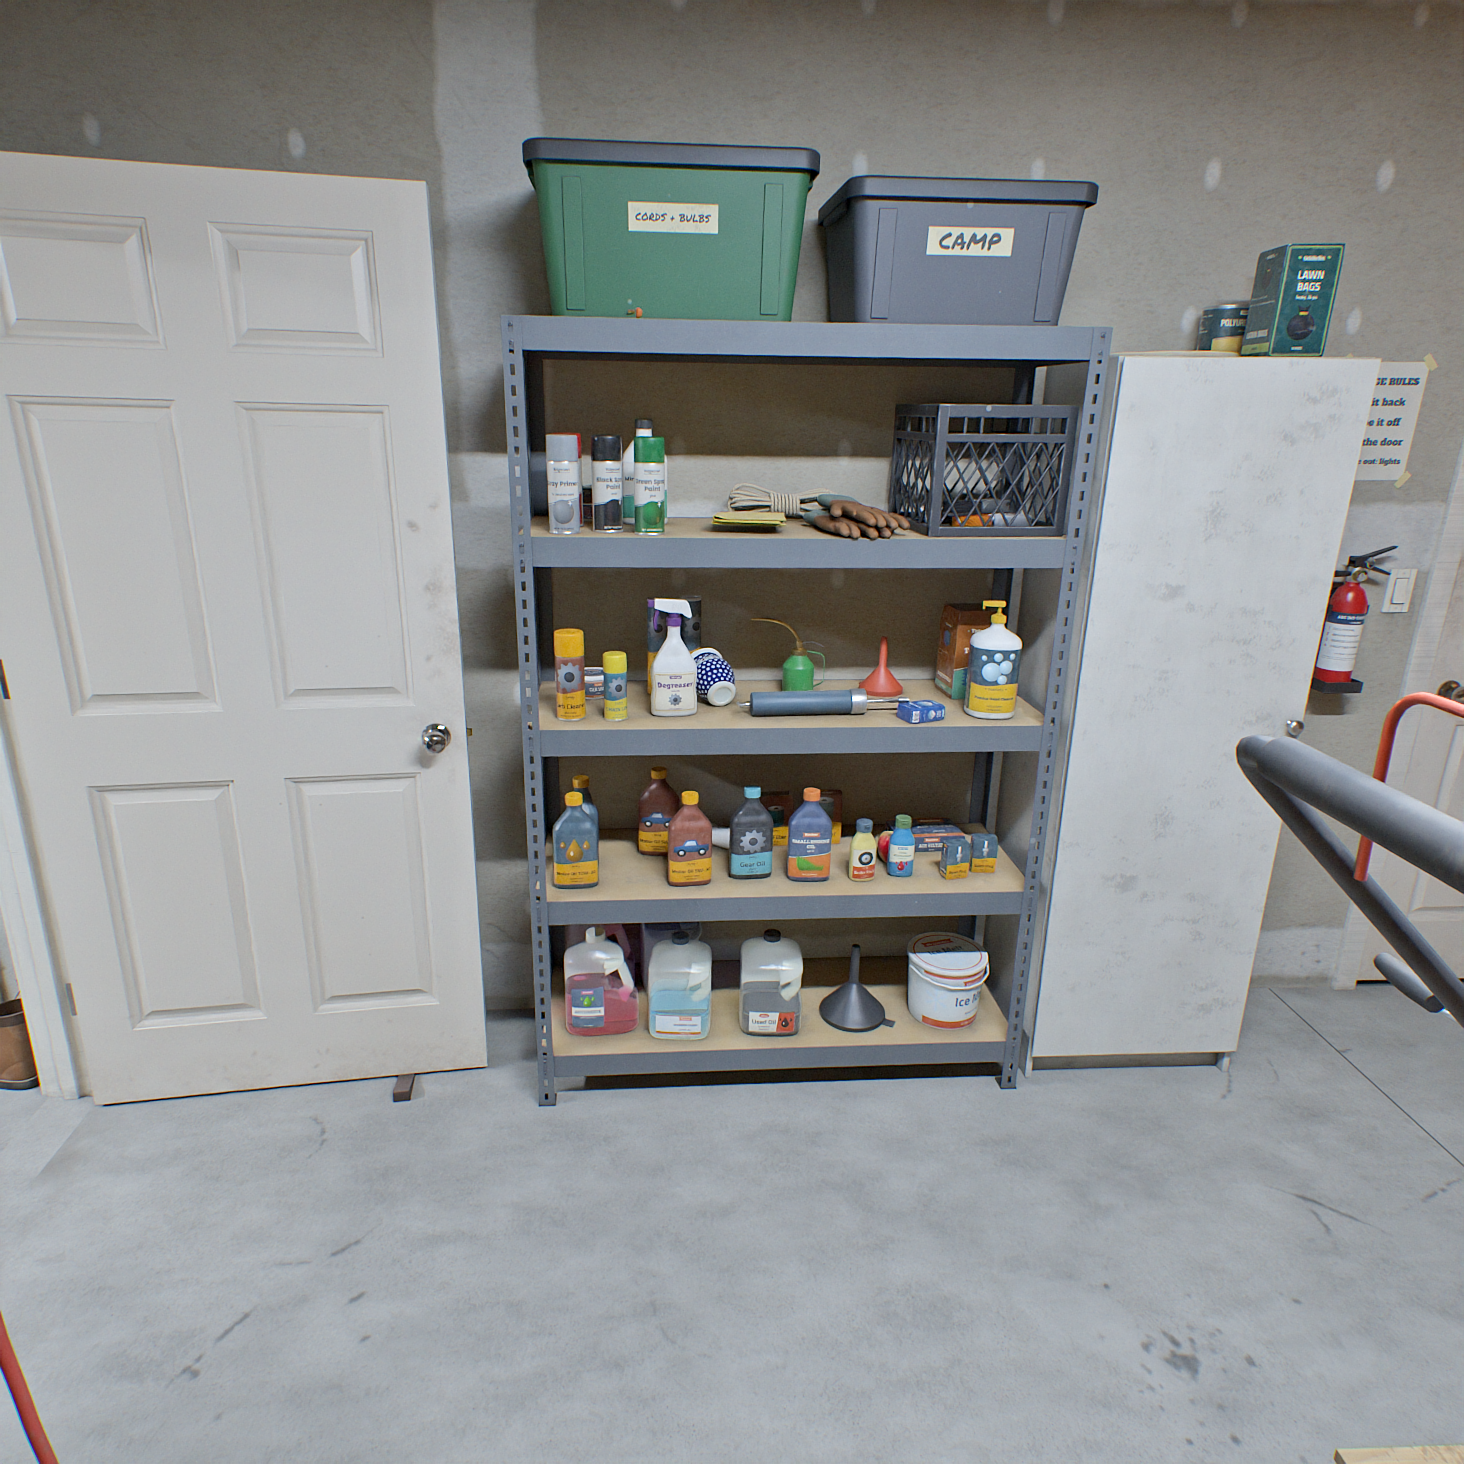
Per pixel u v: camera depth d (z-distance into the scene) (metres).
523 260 2.238
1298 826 0.752
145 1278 1.964
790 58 2.159
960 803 2.737
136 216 1.882
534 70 2.130
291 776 2.250
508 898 2.720
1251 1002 2.926
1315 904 2.923
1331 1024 2.831
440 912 2.412
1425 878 2.932
